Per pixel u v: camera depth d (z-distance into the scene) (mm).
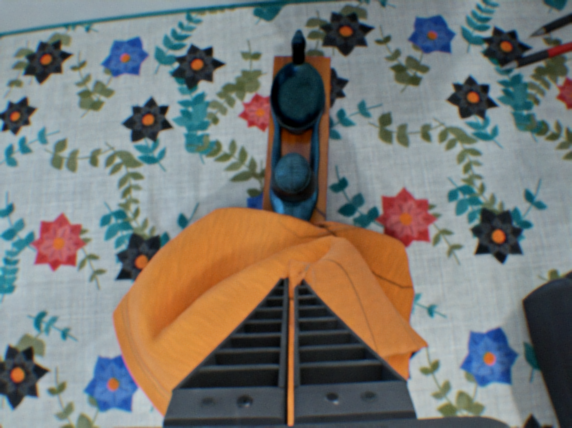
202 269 356
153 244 382
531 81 414
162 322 338
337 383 140
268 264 318
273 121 393
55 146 409
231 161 400
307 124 380
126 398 349
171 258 350
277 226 338
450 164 394
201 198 391
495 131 401
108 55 434
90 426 343
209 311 322
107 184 397
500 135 400
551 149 395
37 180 400
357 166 395
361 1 443
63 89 425
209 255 355
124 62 431
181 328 320
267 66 425
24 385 352
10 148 410
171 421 119
